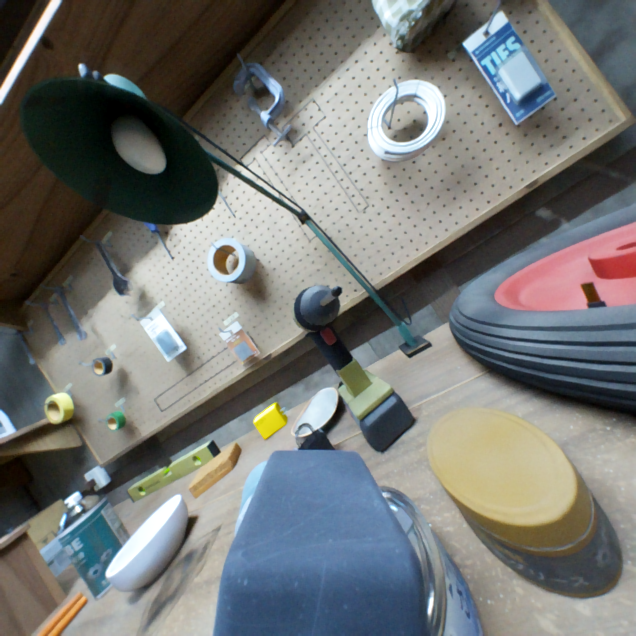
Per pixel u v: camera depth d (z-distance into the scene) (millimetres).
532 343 156
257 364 484
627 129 336
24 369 726
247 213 490
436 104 318
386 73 370
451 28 342
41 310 625
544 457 105
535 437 116
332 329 283
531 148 339
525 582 99
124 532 334
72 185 182
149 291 532
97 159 201
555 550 86
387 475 197
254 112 426
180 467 548
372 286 401
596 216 357
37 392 725
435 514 146
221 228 471
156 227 468
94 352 597
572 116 323
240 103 430
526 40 324
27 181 429
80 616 279
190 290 506
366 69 376
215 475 401
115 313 564
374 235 405
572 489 89
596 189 352
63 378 637
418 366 337
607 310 128
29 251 552
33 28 563
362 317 461
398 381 333
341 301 433
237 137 440
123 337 568
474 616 93
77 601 310
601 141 315
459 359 288
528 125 336
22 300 668
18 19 554
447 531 134
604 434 129
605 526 90
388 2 310
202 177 245
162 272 517
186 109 484
